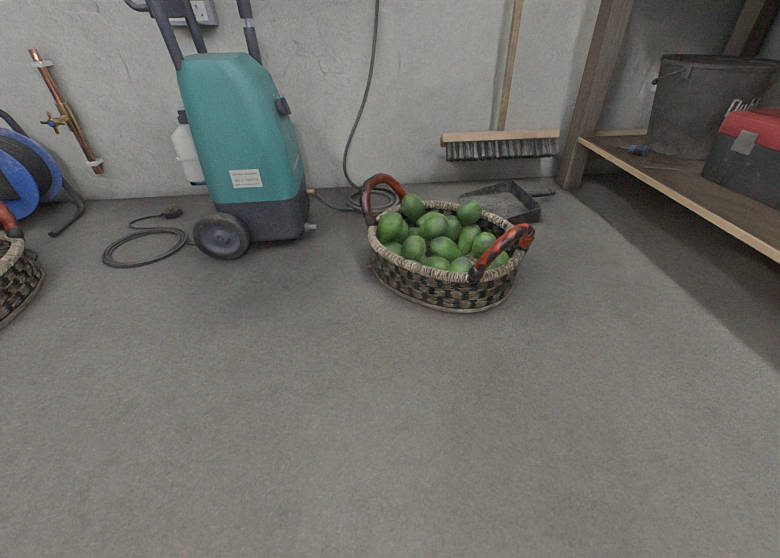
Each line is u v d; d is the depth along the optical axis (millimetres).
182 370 730
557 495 540
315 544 492
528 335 805
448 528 507
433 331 816
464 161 1367
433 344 784
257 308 881
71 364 744
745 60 1104
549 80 1335
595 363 741
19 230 924
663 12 1249
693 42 1319
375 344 785
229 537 499
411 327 826
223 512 524
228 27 1127
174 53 803
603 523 511
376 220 981
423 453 592
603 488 548
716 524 509
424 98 1319
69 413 653
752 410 653
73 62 1131
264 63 1195
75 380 712
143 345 785
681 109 1056
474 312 866
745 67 925
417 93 1306
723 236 1149
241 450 597
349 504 532
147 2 756
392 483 555
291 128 1054
